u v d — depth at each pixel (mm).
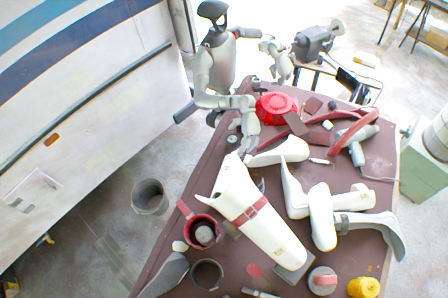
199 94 949
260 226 628
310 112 1078
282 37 2885
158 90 1414
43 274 1564
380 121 1025
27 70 786
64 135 1101
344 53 1441
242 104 874
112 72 1109
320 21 3077
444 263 1315
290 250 635
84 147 1243
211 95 932
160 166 2018
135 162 2064
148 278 766
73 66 936
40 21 715
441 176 1245
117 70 1123
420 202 1518
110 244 1678
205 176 963
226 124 1087
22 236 1198
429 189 1384
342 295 673
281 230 644
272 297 686
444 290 1214
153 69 1289
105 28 940
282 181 893
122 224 1767
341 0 3470
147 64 1237
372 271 698
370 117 864
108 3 874
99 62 1023
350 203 762
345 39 2803
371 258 722
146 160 2064
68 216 1832
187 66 2711
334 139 971
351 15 3166
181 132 2190
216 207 641
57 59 861
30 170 1042
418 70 2417
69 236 1735
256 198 647
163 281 699
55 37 799
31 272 1572
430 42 2362
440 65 2459
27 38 715
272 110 1049
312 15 3184
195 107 1747
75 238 1723
